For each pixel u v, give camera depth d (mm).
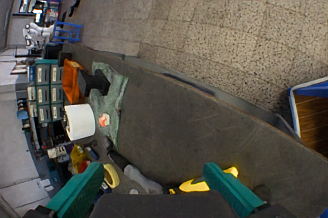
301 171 149
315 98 522
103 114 443
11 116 1659
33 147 2197
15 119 1759
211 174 106
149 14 1330
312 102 536
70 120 450
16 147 1880
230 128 219
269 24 713
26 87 1644
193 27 1066
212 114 235
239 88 934
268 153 184
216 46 983
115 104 411
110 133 458
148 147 347
